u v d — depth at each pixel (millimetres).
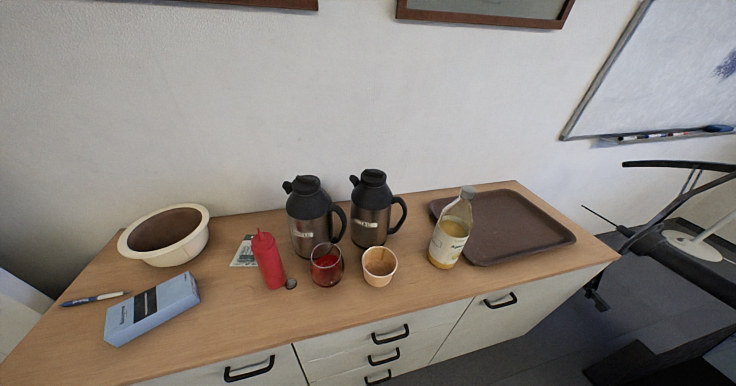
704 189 741
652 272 1523
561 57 738
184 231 685
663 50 803
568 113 895
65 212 642
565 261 681
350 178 602
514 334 1032
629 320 1252
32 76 462
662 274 1513
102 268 595
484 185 1006
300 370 616
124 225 711
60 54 454
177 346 460
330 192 836
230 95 570
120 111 534
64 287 796
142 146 590
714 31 809
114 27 450
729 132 1131
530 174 1070
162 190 674
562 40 703
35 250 688
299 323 506
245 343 470
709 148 1351
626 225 1762
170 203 705
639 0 687
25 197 593
